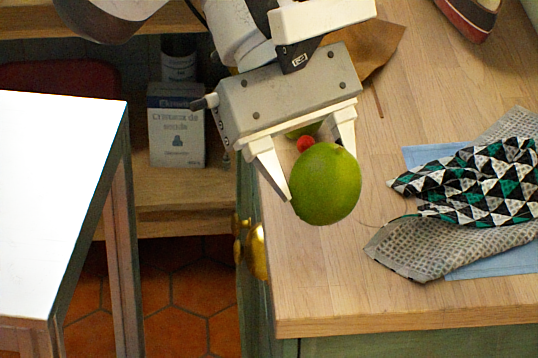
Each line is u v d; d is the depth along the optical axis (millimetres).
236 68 1623
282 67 869
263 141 867
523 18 1550
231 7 874
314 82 890
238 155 1961
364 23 1495
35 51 2418
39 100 1408
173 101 2156
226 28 879
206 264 2405
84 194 1260
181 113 2172
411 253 1150
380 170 1267
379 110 1360
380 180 1252
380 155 1290
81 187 1270
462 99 1386
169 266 2398
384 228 1163
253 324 1633
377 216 1202
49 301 1122
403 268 1132
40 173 1289
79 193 1261
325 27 797
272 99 869
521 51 1480
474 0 1365
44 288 1137
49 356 1134
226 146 881
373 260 1145
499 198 1198
